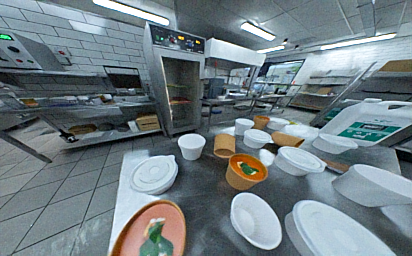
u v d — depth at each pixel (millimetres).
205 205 236
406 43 2501
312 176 323
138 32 1292
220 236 189
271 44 3313
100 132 1459
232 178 260
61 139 1315
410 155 1269
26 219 712
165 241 138
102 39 1186
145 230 148
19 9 876
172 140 1729
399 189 207
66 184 955
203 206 234
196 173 318
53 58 1039
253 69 5722
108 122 1738
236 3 1674
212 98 1773
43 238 632
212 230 197
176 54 1028
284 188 282
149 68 1406
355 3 1586
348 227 163
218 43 2560
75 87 1307
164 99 1245
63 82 1234
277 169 345
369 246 144
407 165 1230
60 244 612
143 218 160
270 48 3613
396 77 1075
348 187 259
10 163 1160
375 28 2078
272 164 366
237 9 1808
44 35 999
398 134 1007
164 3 1731
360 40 2710
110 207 797
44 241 621
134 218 155
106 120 1704
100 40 1183
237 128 551
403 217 228
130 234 143
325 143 440
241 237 189
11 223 691
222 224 206
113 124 1666
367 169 255
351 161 395
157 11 1938
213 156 394
